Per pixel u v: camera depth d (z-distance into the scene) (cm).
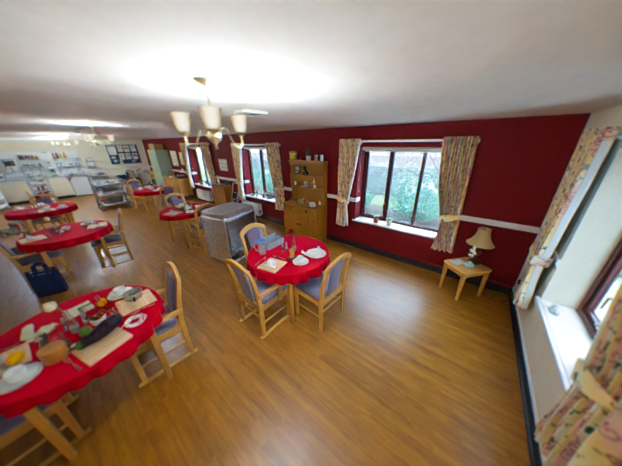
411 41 63.8
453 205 301.1
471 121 270.4
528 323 216.8
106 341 146.1
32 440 153.8
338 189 414.0
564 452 103.6
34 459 144.3
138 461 143.7
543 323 179.4
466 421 163.9
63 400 178.5
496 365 205.3
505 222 279.1
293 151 450.0
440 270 352.3
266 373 199.8
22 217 423.7
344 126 366.0
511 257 288.2
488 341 230.5
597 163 153.4
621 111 161.0
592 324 169.8
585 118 214.7
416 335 238.6
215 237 372.0
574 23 54.0
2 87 108.2
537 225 262.1
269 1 45.6
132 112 195.2
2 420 126.1
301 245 287.3
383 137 343.3
